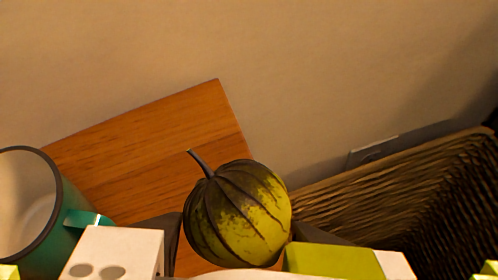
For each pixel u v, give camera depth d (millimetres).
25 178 335
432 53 458
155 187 359
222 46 365
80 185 373
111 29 312
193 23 330
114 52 334
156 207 355
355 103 518
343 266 97
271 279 90
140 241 118
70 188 302
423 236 866
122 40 325
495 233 635
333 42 399
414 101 553
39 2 270
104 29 309
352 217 735
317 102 493
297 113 503
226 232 157
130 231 122
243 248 160
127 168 369
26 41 296
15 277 124
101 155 377
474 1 392
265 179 159
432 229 824
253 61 395
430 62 474
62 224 288
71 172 378
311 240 155
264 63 402
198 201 163
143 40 332
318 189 597
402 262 119
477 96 588
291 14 350
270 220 157
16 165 316
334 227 746
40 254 287
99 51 328
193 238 167
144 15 309
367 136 613
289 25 362
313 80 450
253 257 165
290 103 479
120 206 361
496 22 433
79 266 108
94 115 399
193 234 166
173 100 378
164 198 356
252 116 483
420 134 658
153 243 118
